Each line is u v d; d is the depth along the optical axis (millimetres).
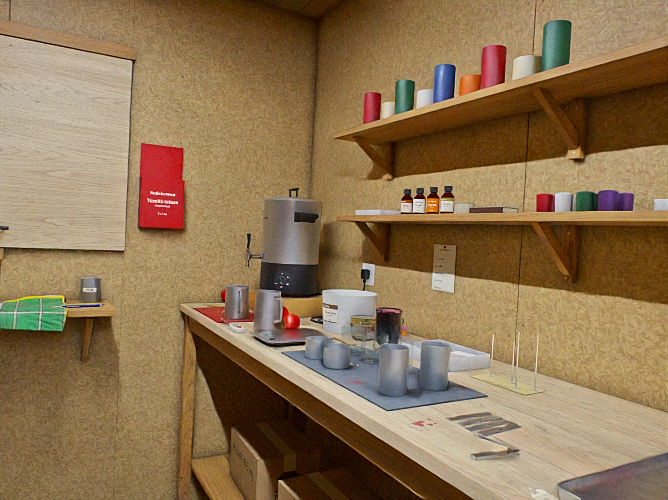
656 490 707
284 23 2424
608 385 1184
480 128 1558
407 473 893
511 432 910
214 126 2287
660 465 787
